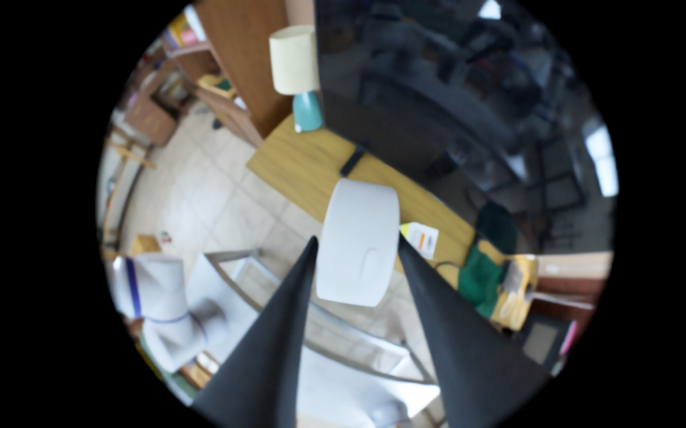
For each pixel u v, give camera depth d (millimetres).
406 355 686
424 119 205
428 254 290
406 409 277
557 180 102
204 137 981
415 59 128
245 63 276
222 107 485
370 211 81
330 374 352
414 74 148
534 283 427
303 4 193
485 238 370
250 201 923
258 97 423
